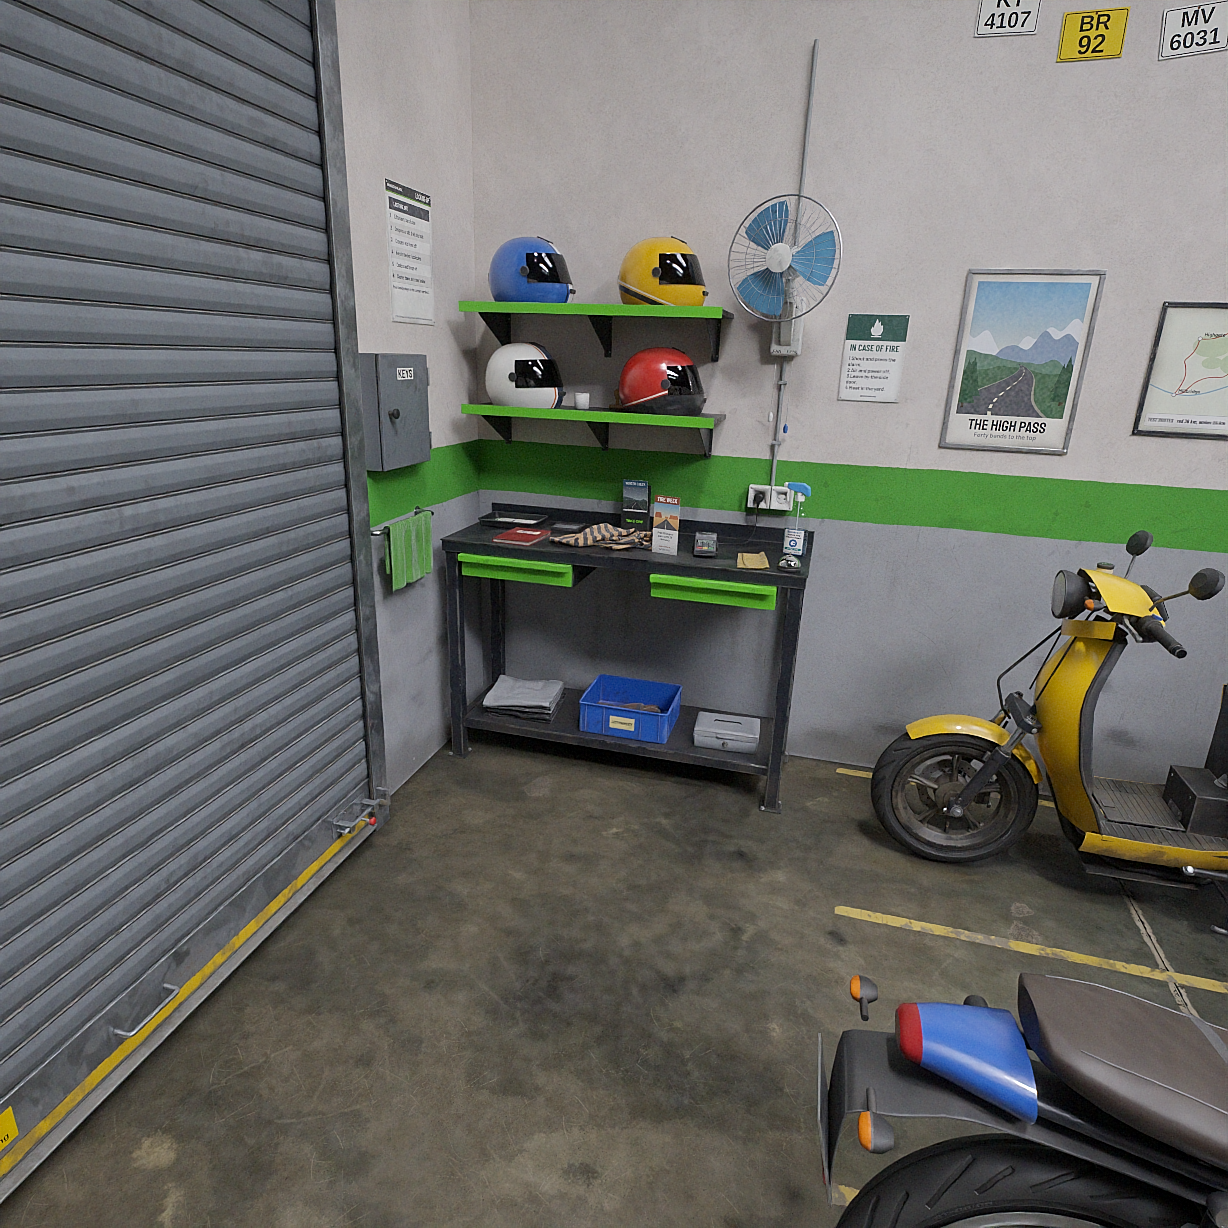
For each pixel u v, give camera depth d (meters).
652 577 2.744
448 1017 1.973
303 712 2.278
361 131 2.294
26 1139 1.560
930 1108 1.020
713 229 2.811
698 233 2.828
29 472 1.411
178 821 1.864
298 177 1.985
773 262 2.551
